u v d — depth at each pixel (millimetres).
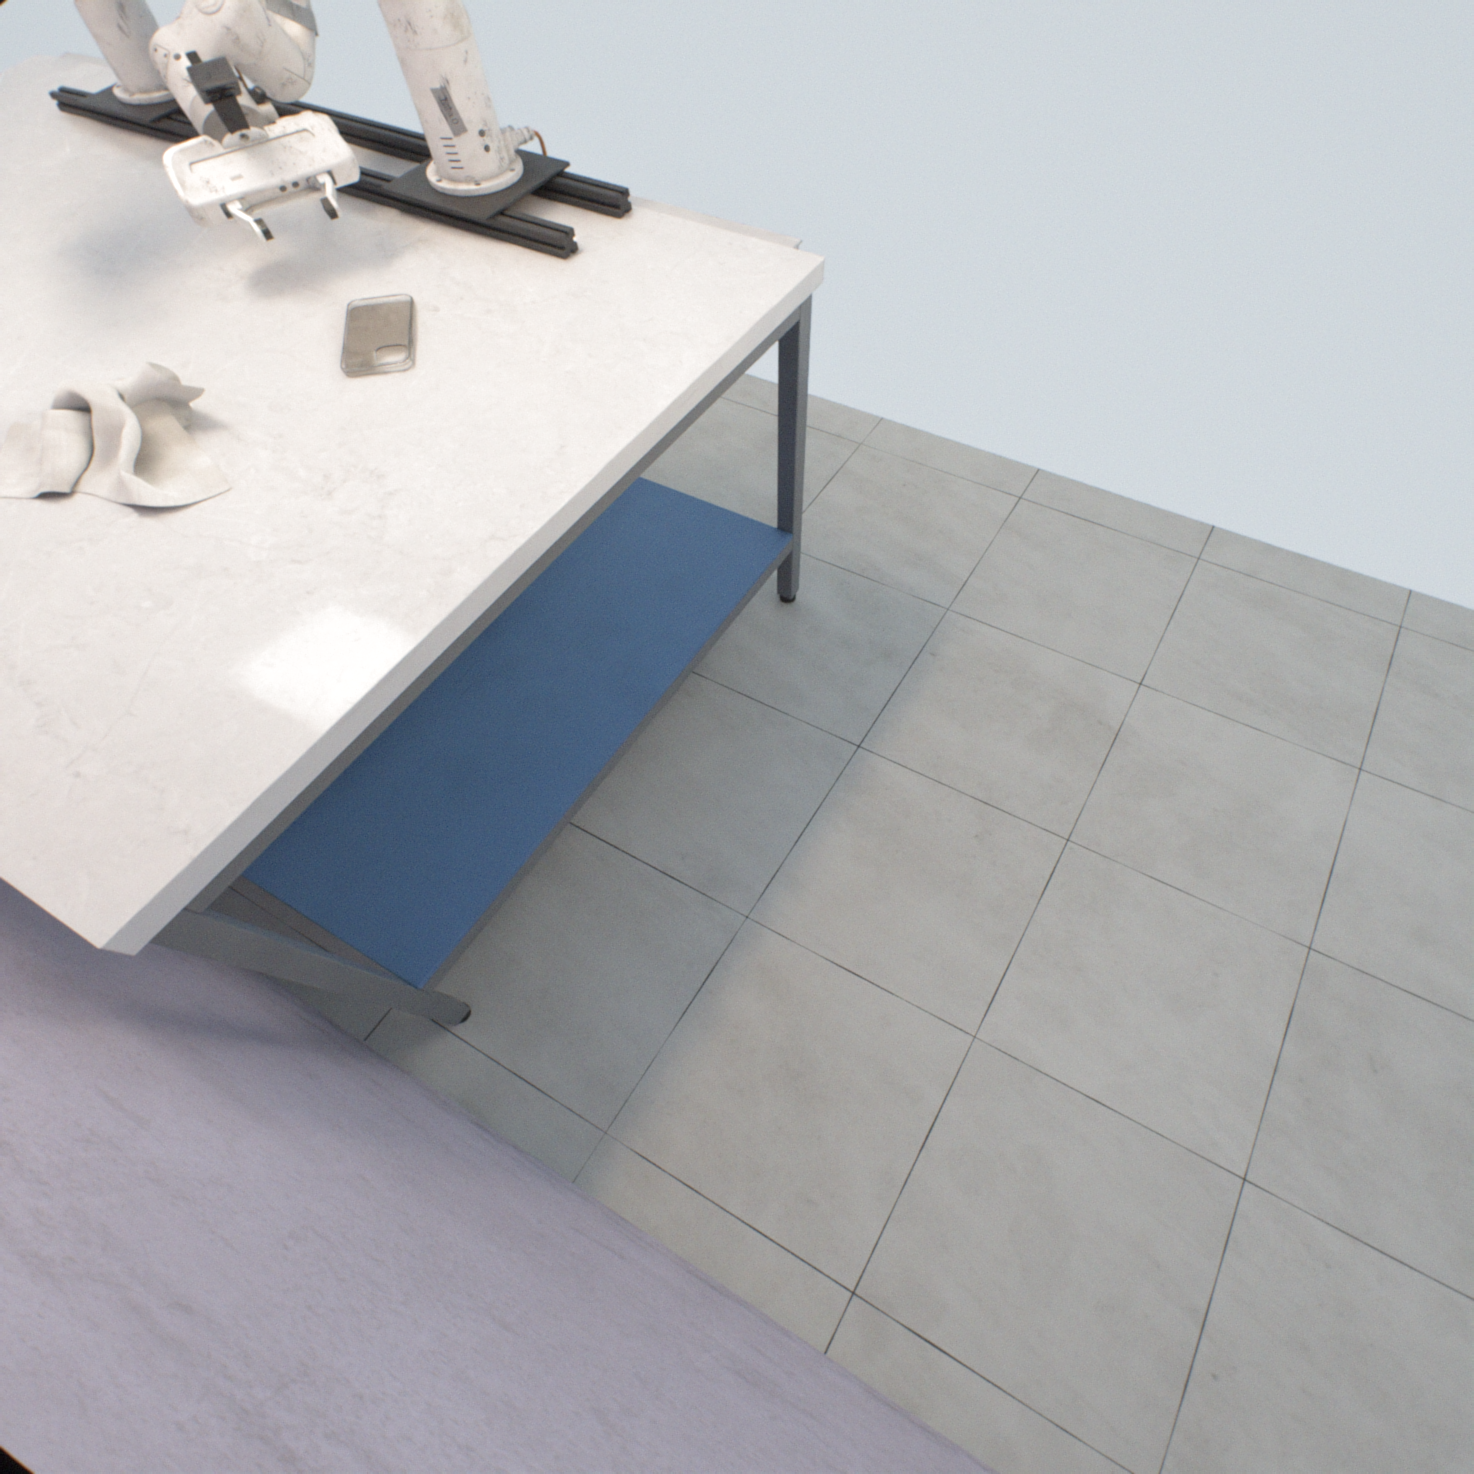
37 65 1384
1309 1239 1045
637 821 1381
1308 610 1586
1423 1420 943
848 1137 1120
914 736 1457
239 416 854
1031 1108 1133
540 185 1037
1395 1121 1114
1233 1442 941
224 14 847
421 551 744
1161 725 1456
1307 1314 1004
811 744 1453
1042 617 1592
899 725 1469
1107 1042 1177
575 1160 1112
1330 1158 1092
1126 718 1466
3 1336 302
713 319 925
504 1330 557
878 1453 758
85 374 899
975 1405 965
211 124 883
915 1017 1202
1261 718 1459
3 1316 312
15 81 1351
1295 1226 1053
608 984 1238
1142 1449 941
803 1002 1218
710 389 906
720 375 910
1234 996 1206
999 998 1214
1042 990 1218
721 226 1038
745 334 913
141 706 660
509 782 1174
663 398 852
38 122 1251
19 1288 333
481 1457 406
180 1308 383
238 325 942
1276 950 1241
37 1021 601
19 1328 311
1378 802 1367
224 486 795
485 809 1152
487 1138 1063
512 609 1345
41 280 1004
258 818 625
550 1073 1172
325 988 839
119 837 598
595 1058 1182
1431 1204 1062
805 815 1380
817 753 1443
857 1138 1119
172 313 958
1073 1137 1113
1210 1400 962
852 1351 995
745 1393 708
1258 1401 961
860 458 1845
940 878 1315
